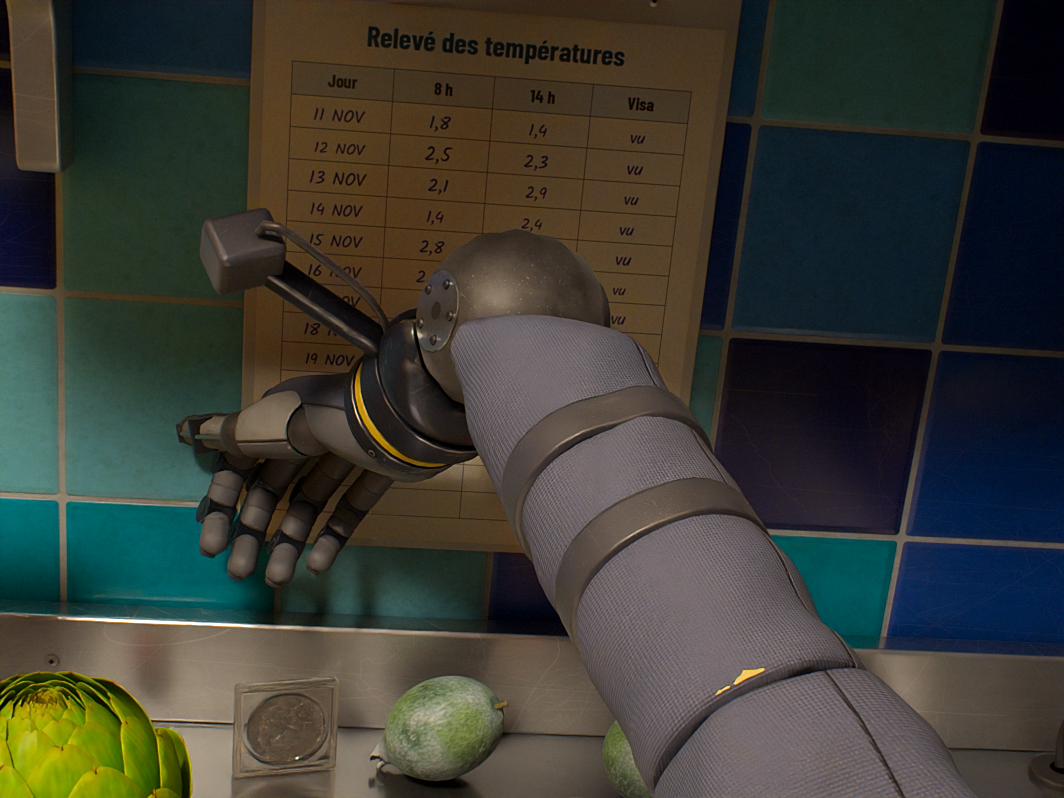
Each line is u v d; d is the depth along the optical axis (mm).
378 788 770
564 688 819
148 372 764
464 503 794
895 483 816
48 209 733
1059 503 827
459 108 726
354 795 762
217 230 568
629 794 749
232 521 746
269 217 577
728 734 410
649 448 492
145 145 726
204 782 762
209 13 708
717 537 465
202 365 765
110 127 722
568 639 810
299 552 755
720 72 730
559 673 816
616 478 484
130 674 796
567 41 720
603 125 734
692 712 426
